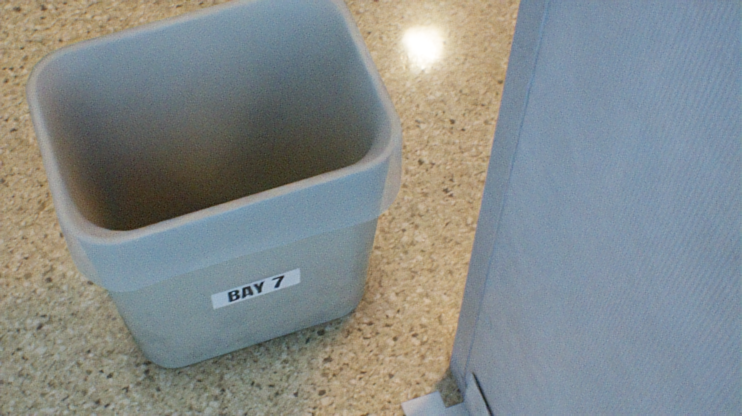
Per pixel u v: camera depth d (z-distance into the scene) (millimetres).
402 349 1482
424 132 1655
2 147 1665
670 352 799
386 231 1573
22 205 1613
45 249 1575
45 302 1533
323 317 1483
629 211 795
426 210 1588
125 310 1309
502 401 1276
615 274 853
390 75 1710
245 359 1482
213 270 1258
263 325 1440
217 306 1342
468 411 1427
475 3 1776
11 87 1721
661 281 779
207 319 1367
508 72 939
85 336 1506
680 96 676
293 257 1296
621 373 901
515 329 1144
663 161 722
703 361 752
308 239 1268
